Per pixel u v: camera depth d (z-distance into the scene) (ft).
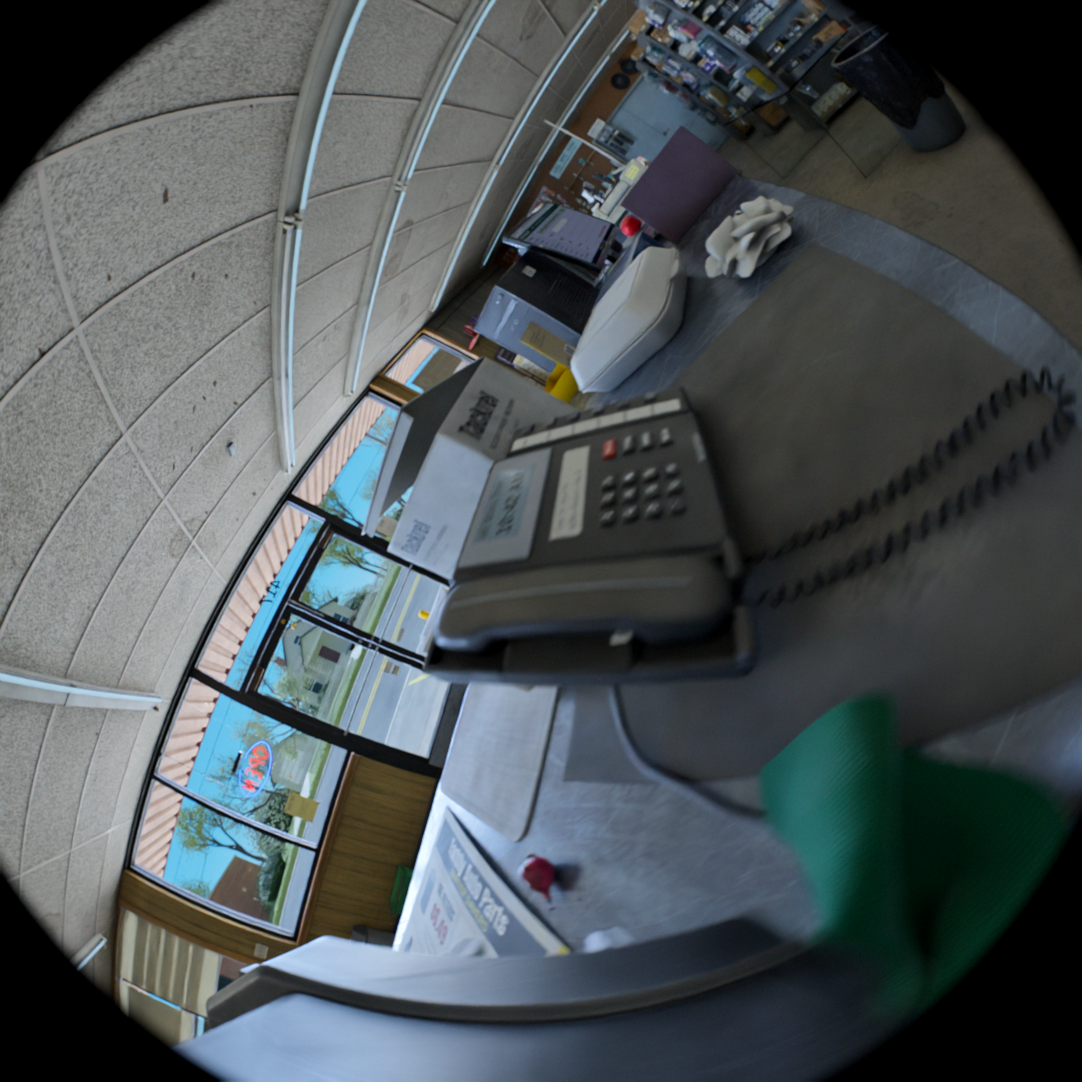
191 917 4.466
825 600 0.483
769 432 0.746
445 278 15.326
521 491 1.002
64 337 1.734
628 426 1.032
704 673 0.540
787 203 0.944
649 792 0.620
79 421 2.472
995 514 0.252
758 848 0.376
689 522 0.708
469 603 0.719
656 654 0.608
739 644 0.499
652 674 0.567
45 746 2.317
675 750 0.615
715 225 1.556
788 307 0.803
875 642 0.377
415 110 4.654
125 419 3.333
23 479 1.803
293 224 4.360
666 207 1.875
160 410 4.033
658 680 0.589
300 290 6.157
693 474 0.786
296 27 1.239
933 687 0.273
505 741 1.231
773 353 0.815
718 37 3.667
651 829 0.562
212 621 8.868
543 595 0.638
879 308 0.503
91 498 3.134
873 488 0.460
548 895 0.634
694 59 6.464
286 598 10.346
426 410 1.505
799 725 0.429
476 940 0.255
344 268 7.243
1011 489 0.232
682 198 1.797
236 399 6.140
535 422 1.593
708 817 0.482
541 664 0.656
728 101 7.384
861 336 0.545
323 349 8.931
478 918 0.764
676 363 1.360
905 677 0.315
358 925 6.596
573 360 1.863
